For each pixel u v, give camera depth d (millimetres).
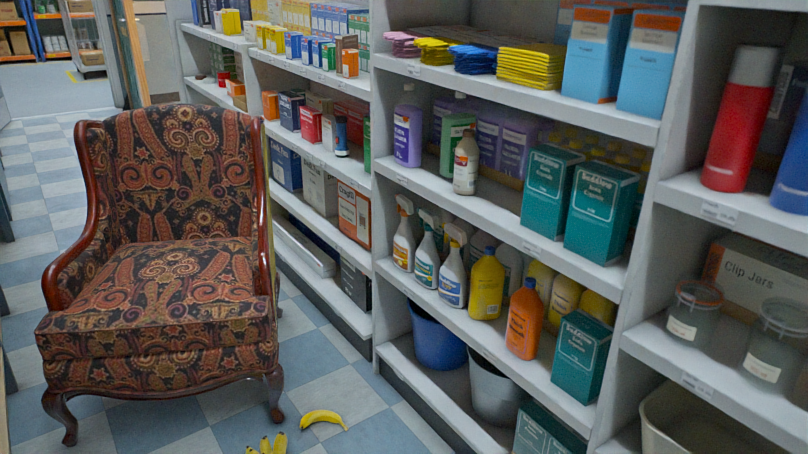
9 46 8385
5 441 1656
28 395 2129
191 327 1773
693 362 1087
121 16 5305
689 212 981
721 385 1029
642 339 1150
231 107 3077
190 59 3751
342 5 2349
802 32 1114
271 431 1986
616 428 1354
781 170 901
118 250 2178
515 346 1538
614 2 1261
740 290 1200
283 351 2388
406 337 2251
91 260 1998
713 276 1244
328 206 2564
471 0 1852
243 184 2295
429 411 1996
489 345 1591
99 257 2058
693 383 1056
